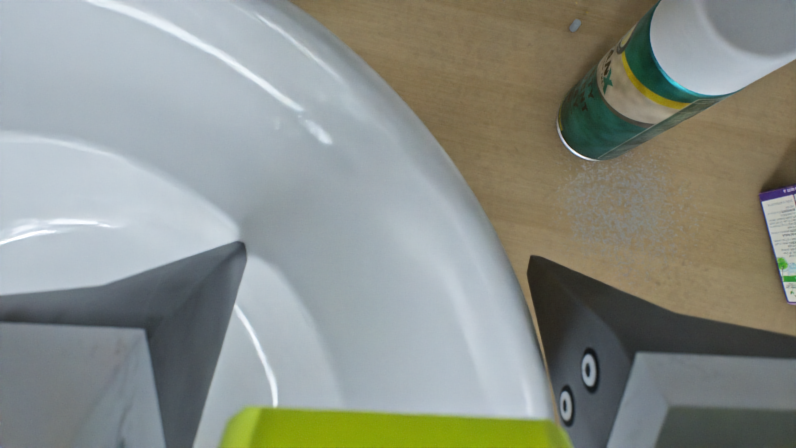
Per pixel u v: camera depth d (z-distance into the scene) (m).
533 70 0.428
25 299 0.094
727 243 0.416
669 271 0.412
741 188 0.421
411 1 0.432
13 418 0.067
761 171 0.423
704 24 0.238
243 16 0.118
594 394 0.100
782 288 0.413
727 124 0.427
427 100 0.423
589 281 0.124
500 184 0.417
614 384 0.092
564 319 0.118
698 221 0.417
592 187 0.418
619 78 0.313
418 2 0.432
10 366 0.075
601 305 0.108
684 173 0.421
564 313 0.118
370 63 0.425
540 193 0.417
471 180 0.416
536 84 0.427
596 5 0.436
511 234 0.412
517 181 0.417
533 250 0.411
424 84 0.424
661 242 0.415
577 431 0.107
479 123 0.422
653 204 0.418
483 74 0.427
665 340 0.092
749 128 0.427
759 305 0.411
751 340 0.094
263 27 0.118
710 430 0.077
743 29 0.237
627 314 0.103
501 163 0.419
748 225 0.418
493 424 0.055
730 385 0.079
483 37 0.430
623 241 0.414
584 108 0.366
